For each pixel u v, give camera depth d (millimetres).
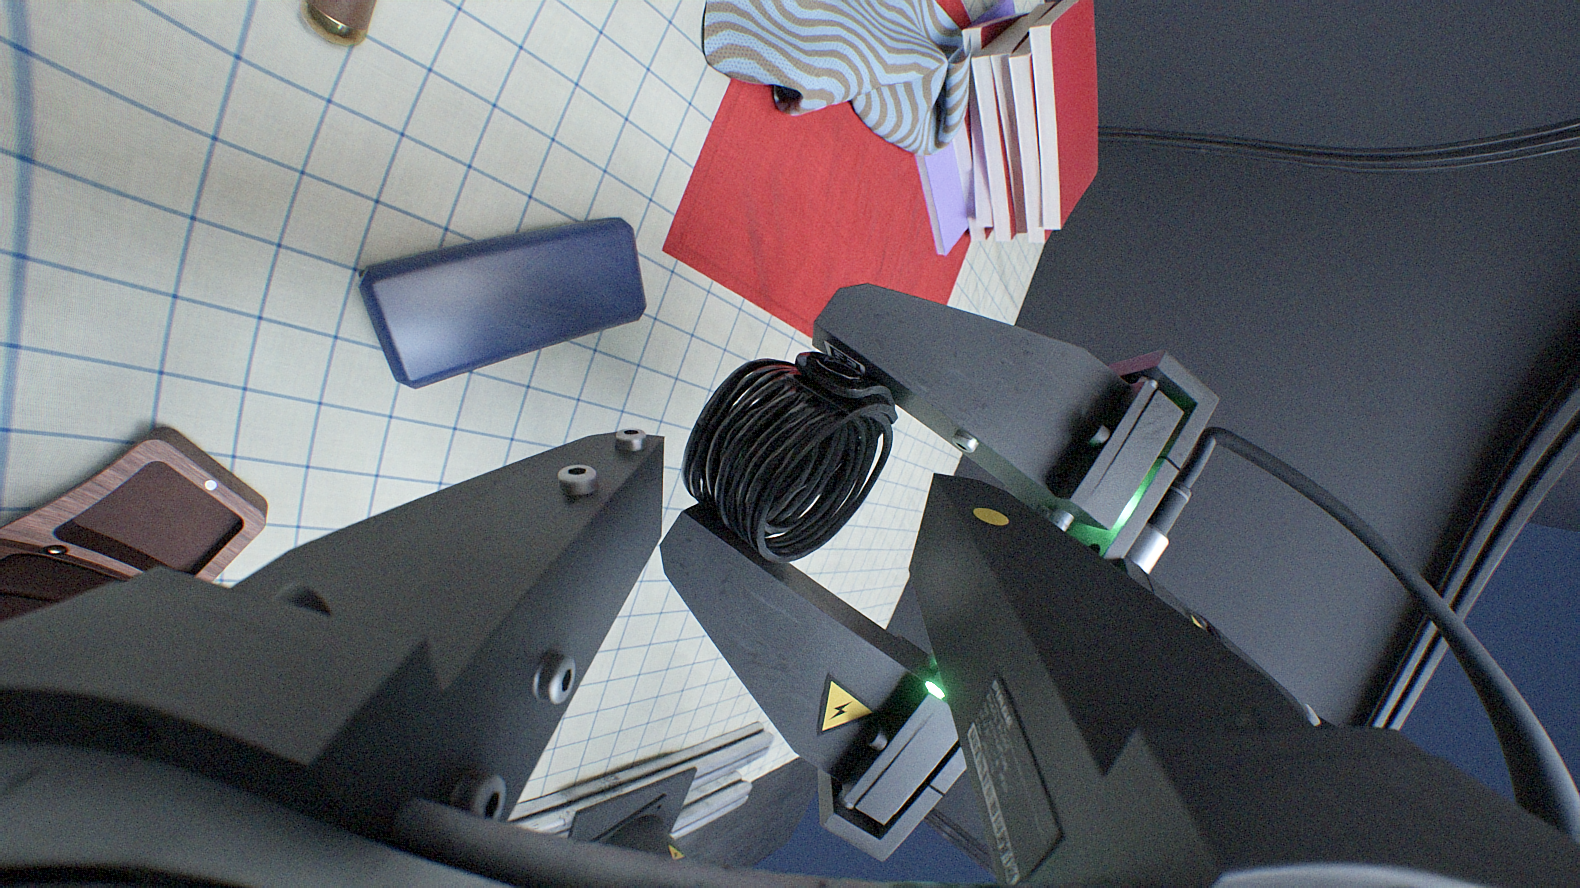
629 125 237
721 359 340
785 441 103
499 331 202
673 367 314
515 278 198
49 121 108
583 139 224
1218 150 535
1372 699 381
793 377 116
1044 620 59
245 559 178
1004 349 111
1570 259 343
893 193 404
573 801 371
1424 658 352
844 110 332
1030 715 52
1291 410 474
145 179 120
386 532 58
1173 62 462
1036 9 355
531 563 57
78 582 121
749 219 312
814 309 387
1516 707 80
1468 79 338
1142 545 119
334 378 186
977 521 84
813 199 344
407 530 60
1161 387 115
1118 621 60
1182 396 112
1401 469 393
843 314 112
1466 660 84
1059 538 82
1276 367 488
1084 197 656
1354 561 413
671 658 416
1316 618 430
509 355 212
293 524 190
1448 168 384
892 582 712
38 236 111
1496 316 359
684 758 467
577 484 74
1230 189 531
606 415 292
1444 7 308
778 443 103
